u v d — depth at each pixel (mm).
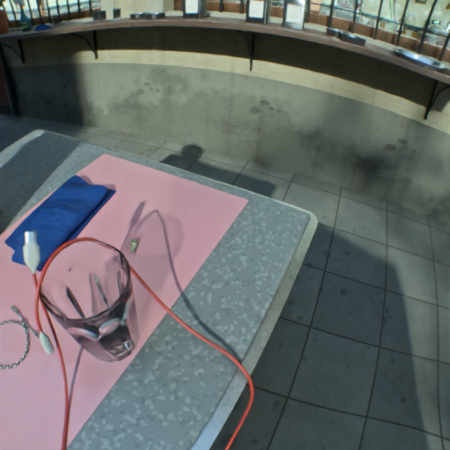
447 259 1391
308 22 1389
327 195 1743
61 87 2175
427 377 923
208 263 394
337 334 1098
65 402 240
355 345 1059
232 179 1812
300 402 902
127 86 1957
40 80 2209
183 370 289
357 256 1401
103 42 1788
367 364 995
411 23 5889
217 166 1908
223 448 781
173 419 249
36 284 224
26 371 261
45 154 588
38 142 631
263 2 1146
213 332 323
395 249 1441
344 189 1799
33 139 644
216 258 401
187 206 473
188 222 447
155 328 322
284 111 1673
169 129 2059
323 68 1430
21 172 538
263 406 895
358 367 989
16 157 583
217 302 352
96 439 223
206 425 255
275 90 1615
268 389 941
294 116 1668
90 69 1967
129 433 233
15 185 505
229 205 479
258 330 337
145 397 263
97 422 236
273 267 393
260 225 450
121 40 1738
